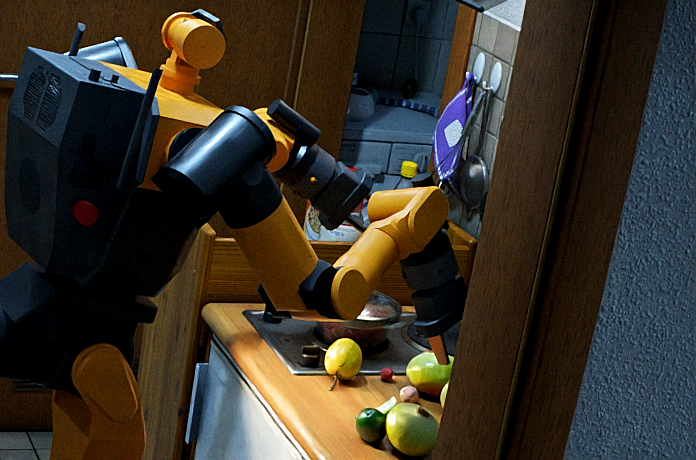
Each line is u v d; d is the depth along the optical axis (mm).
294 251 2263
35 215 2322
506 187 1690
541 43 1622
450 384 1804
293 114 2686
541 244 1623
